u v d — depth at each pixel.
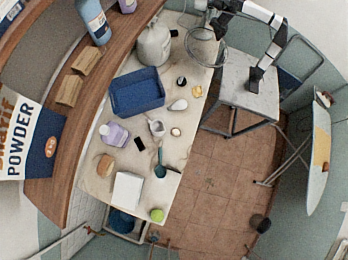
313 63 0.762
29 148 0.218
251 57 0.830
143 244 1.280
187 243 1.410
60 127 0.326
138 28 0.412
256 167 1.606
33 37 0.206
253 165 1.610
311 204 0.684
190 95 0.794
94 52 0.348
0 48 0.056
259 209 1.497
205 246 1.400
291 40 0.709
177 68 0.827
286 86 1.163
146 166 0.716
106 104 0.774
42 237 0.364
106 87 0.379
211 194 1.540
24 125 0.194
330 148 0.777
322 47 0.559
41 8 0.085
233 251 1.376
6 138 0.145
